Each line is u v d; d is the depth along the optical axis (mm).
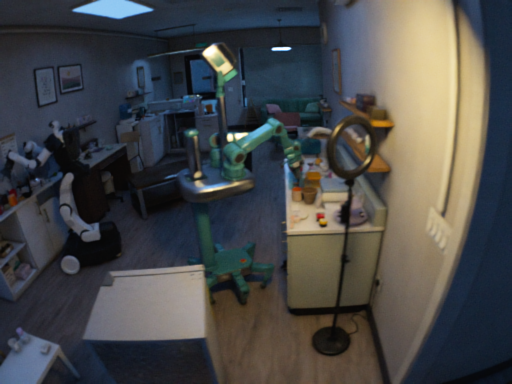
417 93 1179
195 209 2077
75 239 2897
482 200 780
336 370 1606
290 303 2043
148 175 3880
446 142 963
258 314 2159
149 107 6470
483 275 910
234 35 7325
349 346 1775
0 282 2044
